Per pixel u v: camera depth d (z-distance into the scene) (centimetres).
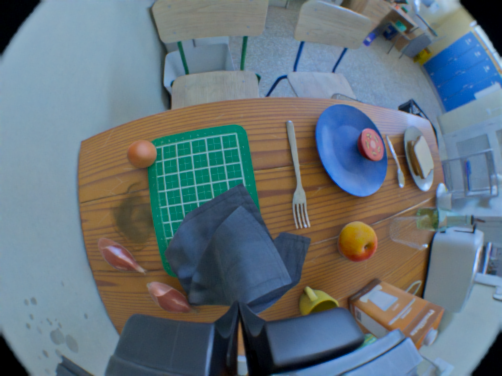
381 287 24.5
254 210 25.7
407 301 16.8
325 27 37.6
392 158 30.3
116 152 24.0
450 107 125.8
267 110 27.4
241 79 58.2
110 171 23.6
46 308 8.0
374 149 25.5
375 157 25.4
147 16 42.7
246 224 21.0
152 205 24.1
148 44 53.4
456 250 20.2
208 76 56.8
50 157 15.6
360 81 120.5
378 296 22.7
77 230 22.0
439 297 22.2
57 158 17.5
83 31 12.8
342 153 27.9
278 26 115.1
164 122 25.3
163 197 24.4
